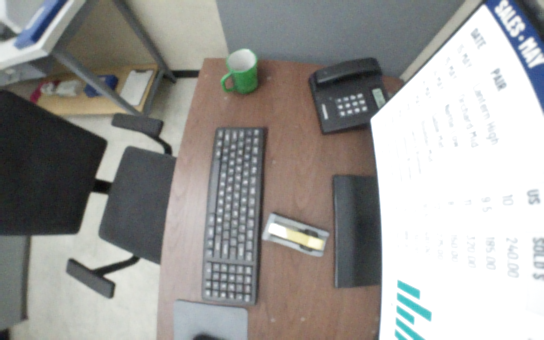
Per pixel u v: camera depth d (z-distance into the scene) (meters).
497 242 0.126
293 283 0.405
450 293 0.171
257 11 0.415
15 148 0.335
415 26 0.380
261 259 0.418
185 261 0.413
